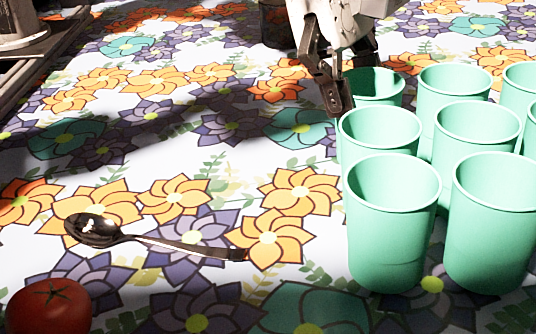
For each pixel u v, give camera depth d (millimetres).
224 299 438
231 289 446
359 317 412
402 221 375
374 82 574
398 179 437
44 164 634
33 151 662
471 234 392
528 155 473
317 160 598
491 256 392
